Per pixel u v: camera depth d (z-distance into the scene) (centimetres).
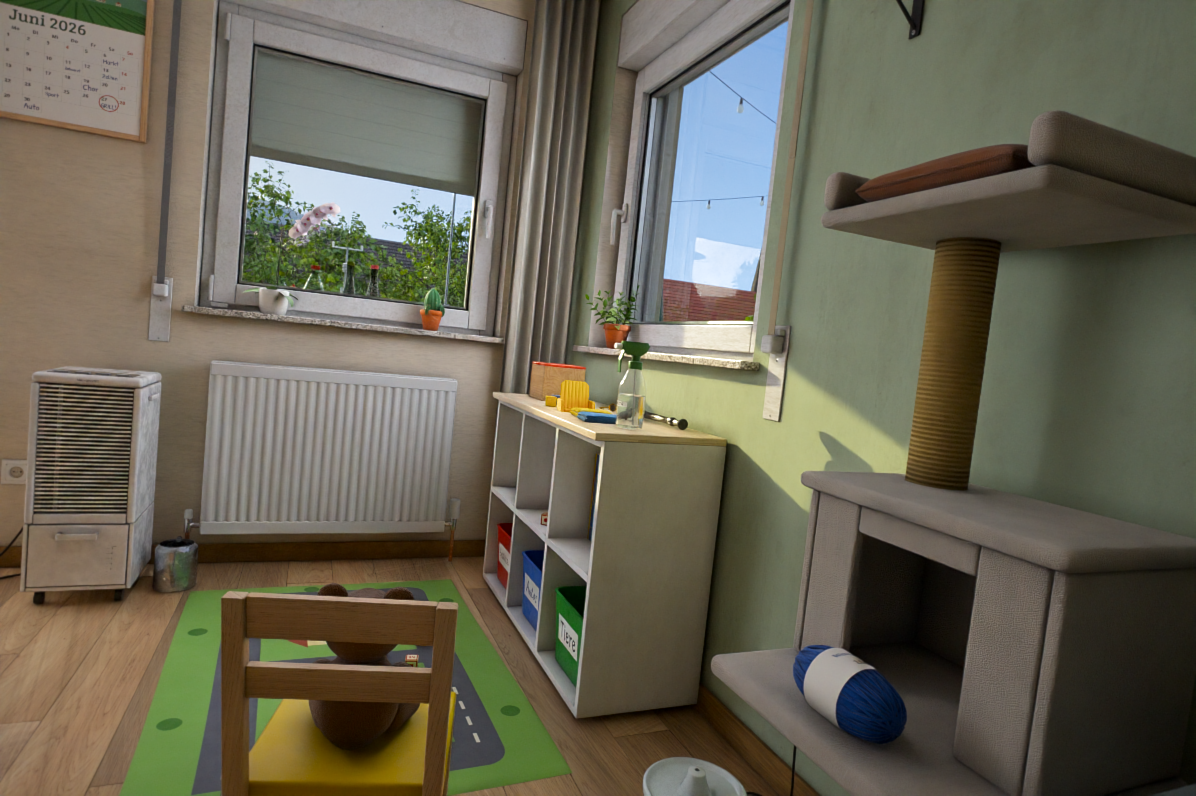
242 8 242.7
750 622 160.9
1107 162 70.4
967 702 75.9
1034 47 105.4
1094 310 94.6
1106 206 72.9
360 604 85.5
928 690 93.7
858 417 133.8
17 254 218.1
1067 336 97.8
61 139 219.5
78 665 168.9
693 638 174.6
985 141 112.2
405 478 261.7
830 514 97.5
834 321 141.9
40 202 219.0
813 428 145.5
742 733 158.8
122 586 204.8
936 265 98.1
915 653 106.1
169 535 241.9
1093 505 93.0
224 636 83.7
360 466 255.0
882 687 77.5
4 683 157.9
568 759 150.8
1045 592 68.9
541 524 205.0
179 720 149.9
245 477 240.5
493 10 266.8
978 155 76.9
